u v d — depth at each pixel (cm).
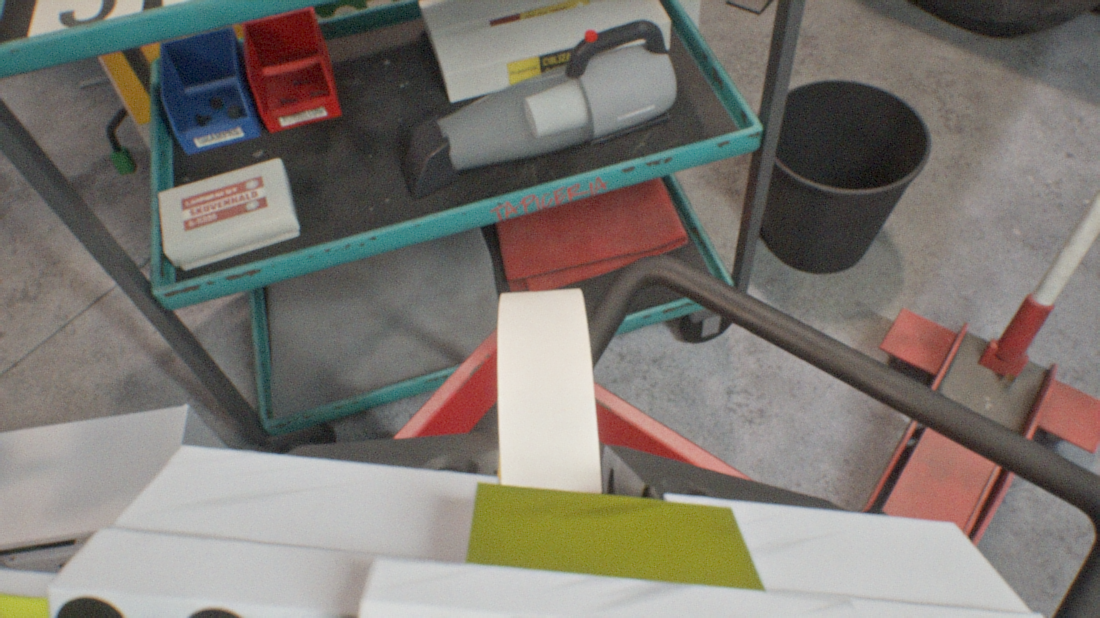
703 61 115.8
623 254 139.6
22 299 166.0
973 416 45.5
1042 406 118.5
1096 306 147.6
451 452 13.6
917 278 153.9
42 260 172.0
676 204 148.1
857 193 131.7
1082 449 131.9
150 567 8.0
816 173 163.1
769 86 100.4
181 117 115.2
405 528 9.4
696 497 11.0
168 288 95.5
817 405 139.8
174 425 104.2
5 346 159.3
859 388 48.3
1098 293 149.2
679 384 144.1
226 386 114.0
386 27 127.8
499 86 116.4
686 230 144.5
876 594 9.4
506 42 115.5
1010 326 123.7
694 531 8.1
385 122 114.7
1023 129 174.9
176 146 114.7
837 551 10.2
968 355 130.1
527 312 17.0
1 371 155.8
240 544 8.6
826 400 140.3
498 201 100.3
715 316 140.5
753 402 141.0
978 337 131.9
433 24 119.1
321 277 143.7
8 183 186.7
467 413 55.2
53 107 201.8
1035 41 191.3
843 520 10.9
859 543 10.4
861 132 153.1
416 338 134.7
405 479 10.4
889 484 130.7
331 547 8.9
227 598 7.8
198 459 10.2
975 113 178.7
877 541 10.5
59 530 96.8
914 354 133.6
